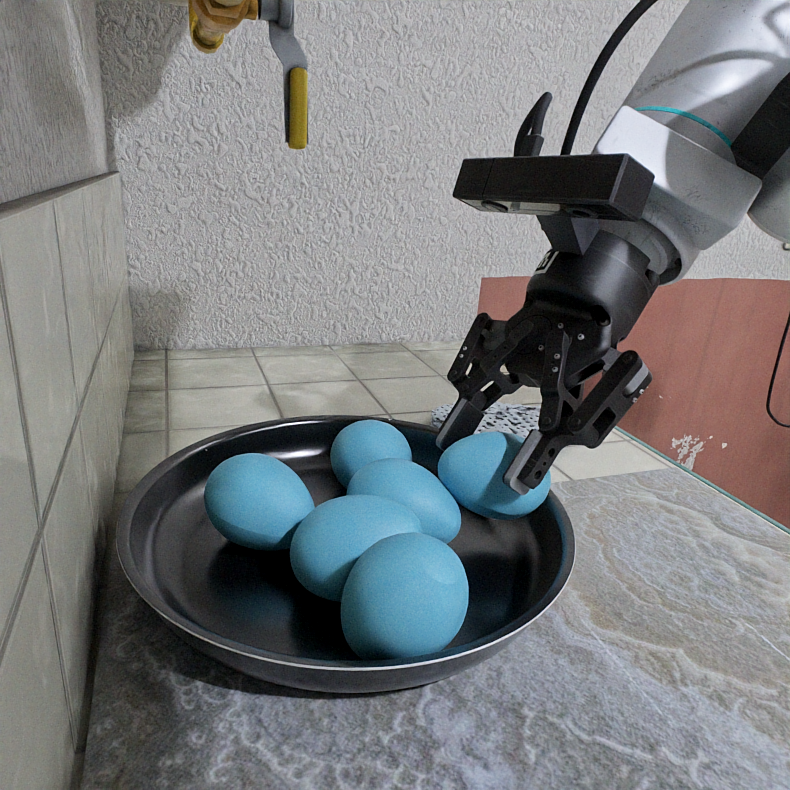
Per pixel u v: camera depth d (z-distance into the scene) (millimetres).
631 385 348
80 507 299
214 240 765
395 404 658
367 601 271
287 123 405
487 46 795
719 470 1261
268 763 252
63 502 257
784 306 1154
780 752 274
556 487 498
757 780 260
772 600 377
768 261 1100
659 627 347
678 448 1195
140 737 259
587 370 380
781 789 256
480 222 880
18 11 284
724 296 1093
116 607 332
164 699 278
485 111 825
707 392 1166
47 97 344
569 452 571
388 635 267
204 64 694
